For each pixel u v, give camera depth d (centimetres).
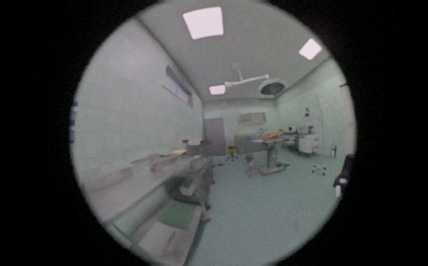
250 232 32.1
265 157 247.2
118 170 14.5
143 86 63.4
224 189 124.4
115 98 30.0
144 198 12.6
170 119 130.4
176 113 151.9
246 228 39.0
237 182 140.8
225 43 89.2
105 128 23.5
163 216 35.3
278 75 163.0
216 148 368.7
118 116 37.1
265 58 111.8
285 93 249.7
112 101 27.4
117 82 26.4
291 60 77.9
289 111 254.8
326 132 68.8
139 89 58.3
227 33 62.9
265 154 279.3
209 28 50.7
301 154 162.9
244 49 100.0
